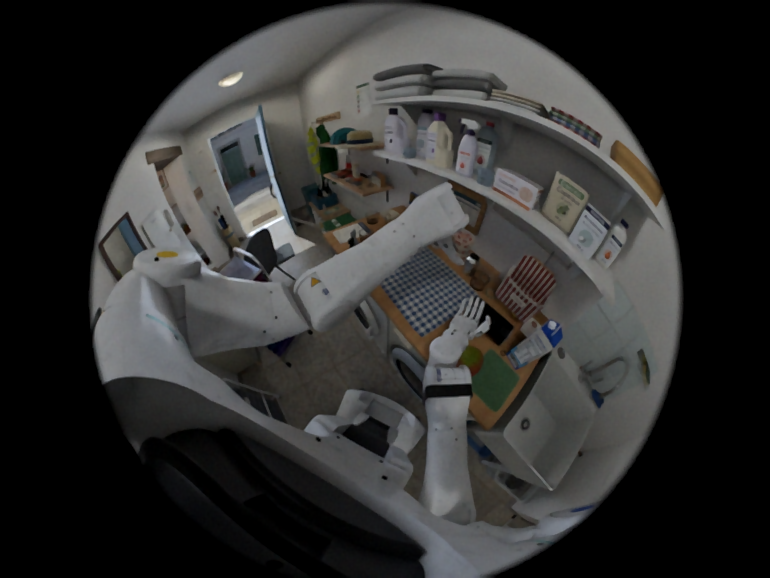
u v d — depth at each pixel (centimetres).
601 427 32.8
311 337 161.5
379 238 30.1
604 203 23.4
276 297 21.6
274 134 174.3
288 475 5.2
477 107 32.6
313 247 238.3
